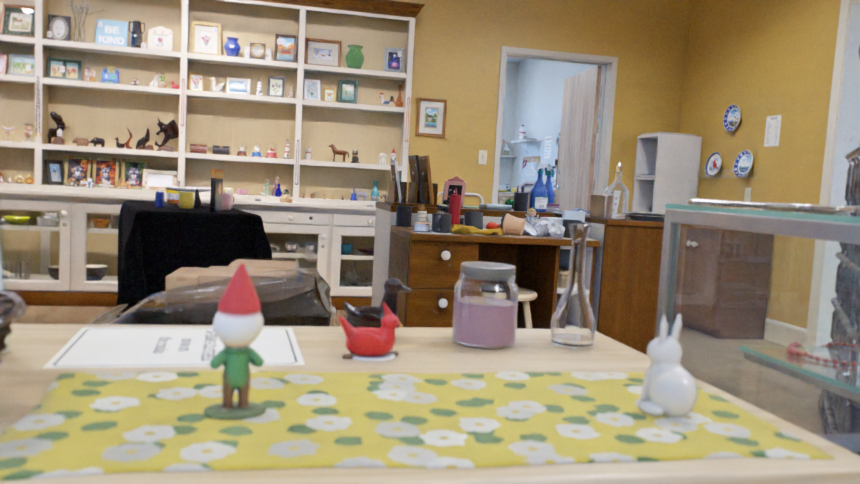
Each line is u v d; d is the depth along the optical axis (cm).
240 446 59.9
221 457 57.3
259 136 563.1
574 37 611.1
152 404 69.5
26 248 535.7
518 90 1049.7
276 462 56.9
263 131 563.4
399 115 584.6
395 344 100.8
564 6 606.7
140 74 541.1
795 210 108.5
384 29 575.9
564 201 707.2
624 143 629.5
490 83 599.4
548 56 607.1
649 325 354.2
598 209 362.1
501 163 1060.5
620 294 349.4
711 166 589.0
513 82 1053.1
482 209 393.5
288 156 559.4
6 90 523.6
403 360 92.0
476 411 72.6
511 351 100.5
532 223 386.2
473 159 602.3
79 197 497.2
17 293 495.2
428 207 383.3
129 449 58.1
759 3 543.1
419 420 68.9
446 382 82.4
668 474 59.5
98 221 503.8
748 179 546.9
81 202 500.9
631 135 630.2
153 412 67.2
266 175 566.9
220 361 66.9
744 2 560.0
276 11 557.4
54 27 518.3
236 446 59.8
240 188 563.7
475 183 604.5
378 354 91.5
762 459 64.2
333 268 539.7
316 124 571.4
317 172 575.0
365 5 548.1
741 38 561.6
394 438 63.7
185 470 54.7
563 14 607.2
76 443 58.8
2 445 57.7
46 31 520.6
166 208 414.5
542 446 63.6
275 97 543.4
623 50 621.4
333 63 565.7
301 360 89.1
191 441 60.5
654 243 350.8
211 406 68.4
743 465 62.4
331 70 552.4
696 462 62.4
